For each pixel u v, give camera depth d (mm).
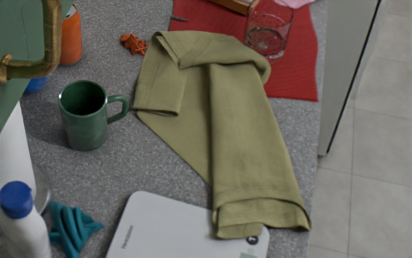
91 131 977
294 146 987
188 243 849
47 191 943
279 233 867
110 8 1300
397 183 1898
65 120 976
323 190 1907
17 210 711
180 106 1059
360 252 1726
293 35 1194
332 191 1901
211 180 947
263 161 957
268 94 1079
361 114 2136
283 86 1091
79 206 931
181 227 870
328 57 1713
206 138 1012
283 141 988
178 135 1022
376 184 1904
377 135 2056
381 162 1968
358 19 1596
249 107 1051
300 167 954
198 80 1115
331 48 1690
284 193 903
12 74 391
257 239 841
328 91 1793
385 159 1975
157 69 1139
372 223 1797
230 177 936
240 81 1092
